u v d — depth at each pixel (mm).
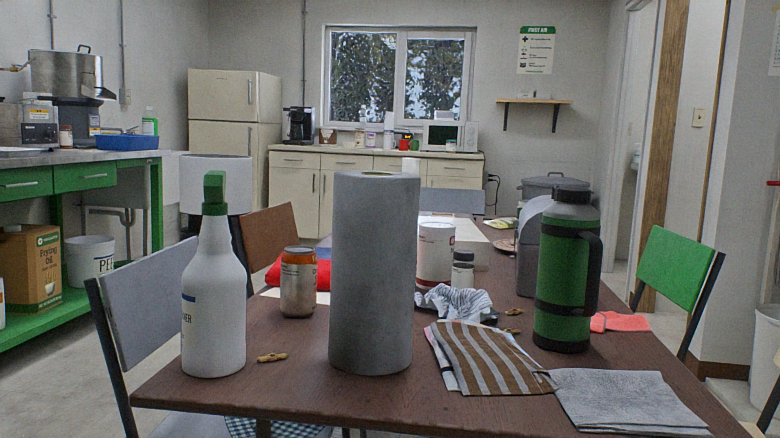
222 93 4916
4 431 2036
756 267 2592
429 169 4858
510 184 5349
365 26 5449
